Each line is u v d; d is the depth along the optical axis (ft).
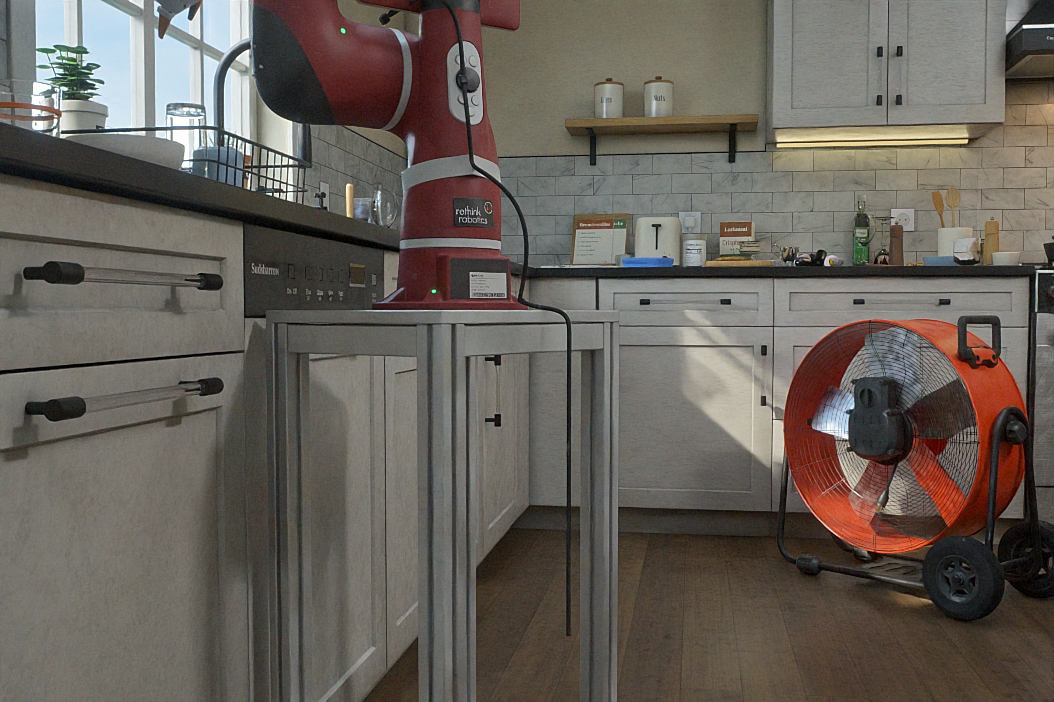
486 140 4.484
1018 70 12.028
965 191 12.724
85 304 3.190
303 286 4.925
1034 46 11.025
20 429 2.852
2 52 5.731
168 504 3.714
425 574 3.887
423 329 3.846
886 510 11.140
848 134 12.396
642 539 11.493
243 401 4.278
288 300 4.744
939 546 8.539
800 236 13.070
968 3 11.586
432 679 3.917
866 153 12.894
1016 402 8.926
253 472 4.380
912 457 9.557
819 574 9.948
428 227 4.363
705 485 11.466
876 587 9.472
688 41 13.208
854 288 11.088
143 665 3.549
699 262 12.084
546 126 13.555
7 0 5.759
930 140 12.697
